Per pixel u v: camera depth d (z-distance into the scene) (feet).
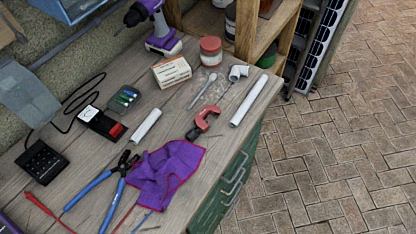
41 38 2.368
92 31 2.777
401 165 5.542
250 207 5.136
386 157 5.632
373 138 5.878
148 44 3.116
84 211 2.251
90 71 3.003
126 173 2.420
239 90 2.895
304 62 5.858
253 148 3.725
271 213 5.090
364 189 5.285
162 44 2.976
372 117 6.154
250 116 2.719
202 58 2.986
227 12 3.317
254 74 3.011
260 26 3.775
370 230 4.904
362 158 5.636
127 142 2.588
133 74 3.037
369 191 5.282
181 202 2.277
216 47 2.844
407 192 5.243
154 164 2.453
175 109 2.778
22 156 2.408
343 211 5.081
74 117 2.724
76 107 2.790
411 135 5.900
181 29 3.707
